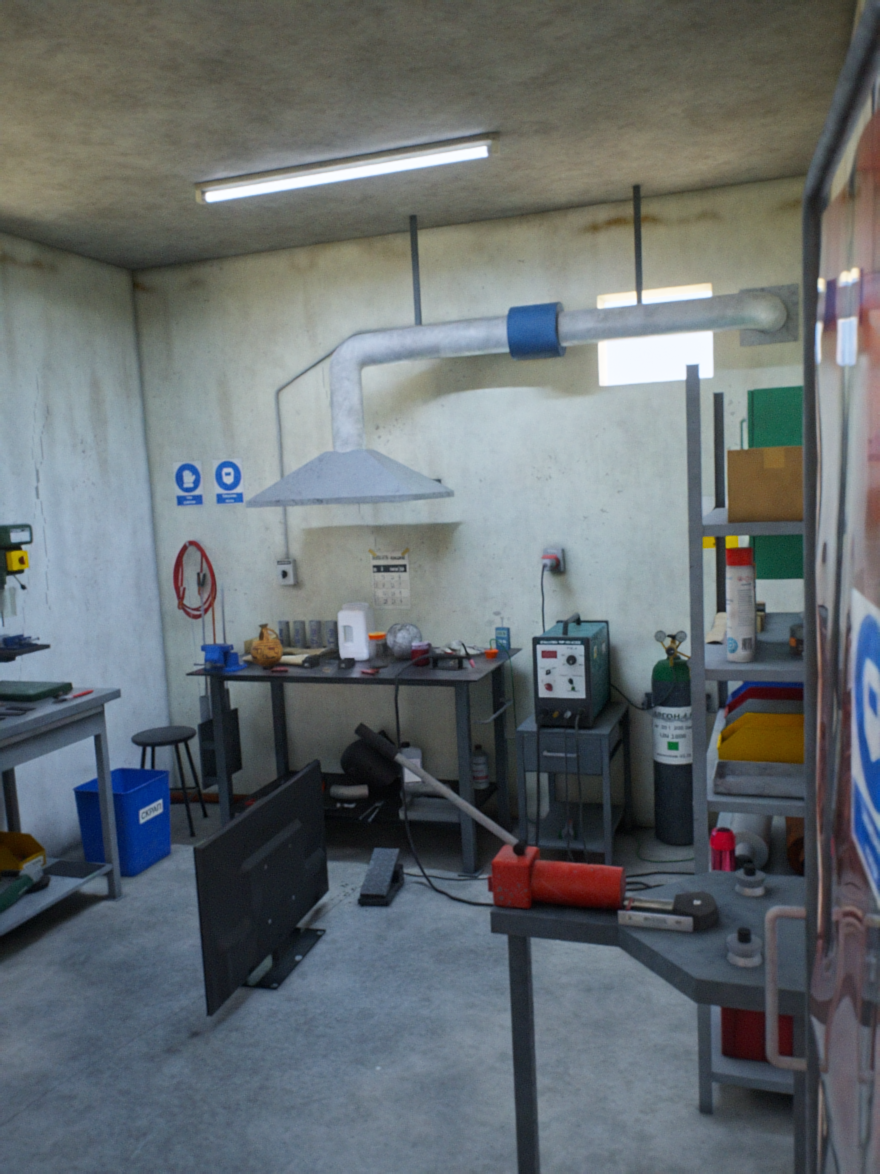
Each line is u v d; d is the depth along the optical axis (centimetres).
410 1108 266.4
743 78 304.3
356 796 458.9
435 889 405.6
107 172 362.8
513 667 480.8
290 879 359.5
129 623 519.0
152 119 313.8
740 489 239.4
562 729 416.1
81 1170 248.2
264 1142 255.4
